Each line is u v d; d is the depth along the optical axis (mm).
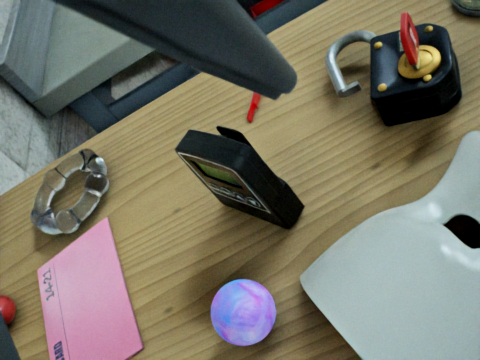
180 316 358
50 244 469
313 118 396
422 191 320
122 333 371
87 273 421
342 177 355
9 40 710
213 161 320
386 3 425
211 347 334
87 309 400
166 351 348
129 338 366
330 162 367
